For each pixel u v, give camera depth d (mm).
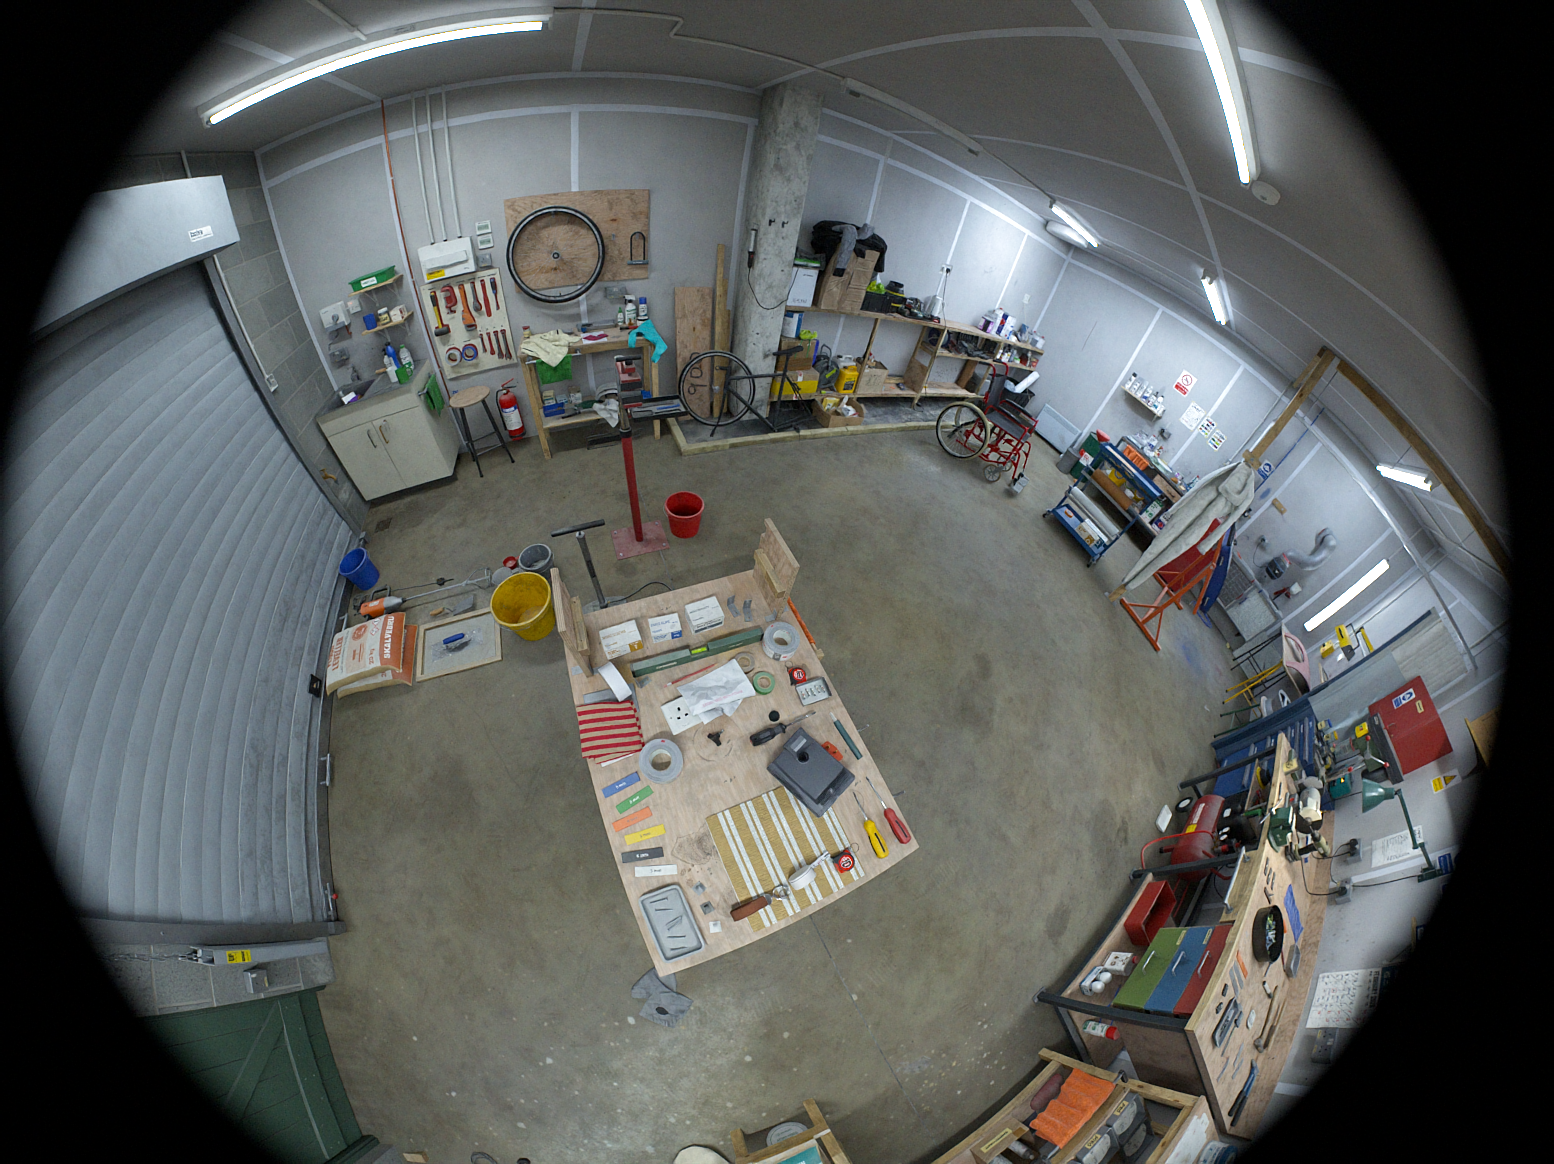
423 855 1085
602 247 1964
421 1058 488
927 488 3177
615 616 1129
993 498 3281
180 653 489
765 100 1481
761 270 2340
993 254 3035
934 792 1610
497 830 1251
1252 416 1930
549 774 1454
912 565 2550
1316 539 1477
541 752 1507
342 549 1741
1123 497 2456
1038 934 1127
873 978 1056
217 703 619
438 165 1130
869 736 1771
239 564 878
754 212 2097
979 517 3042
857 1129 568
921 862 1393
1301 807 539
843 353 3577
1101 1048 561
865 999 995
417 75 558
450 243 1500
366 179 935
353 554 1749
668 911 665
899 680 1986
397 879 977
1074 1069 474
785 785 880
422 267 1511
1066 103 588
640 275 2305
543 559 2142
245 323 783
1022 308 3791
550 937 1027
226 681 694
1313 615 1555
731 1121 602
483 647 1761
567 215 1765
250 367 852
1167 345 2597
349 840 992
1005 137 1188
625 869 712
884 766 1680
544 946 996
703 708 946
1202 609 1997
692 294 2567
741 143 1748
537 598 1932
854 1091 704
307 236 936
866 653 2071
